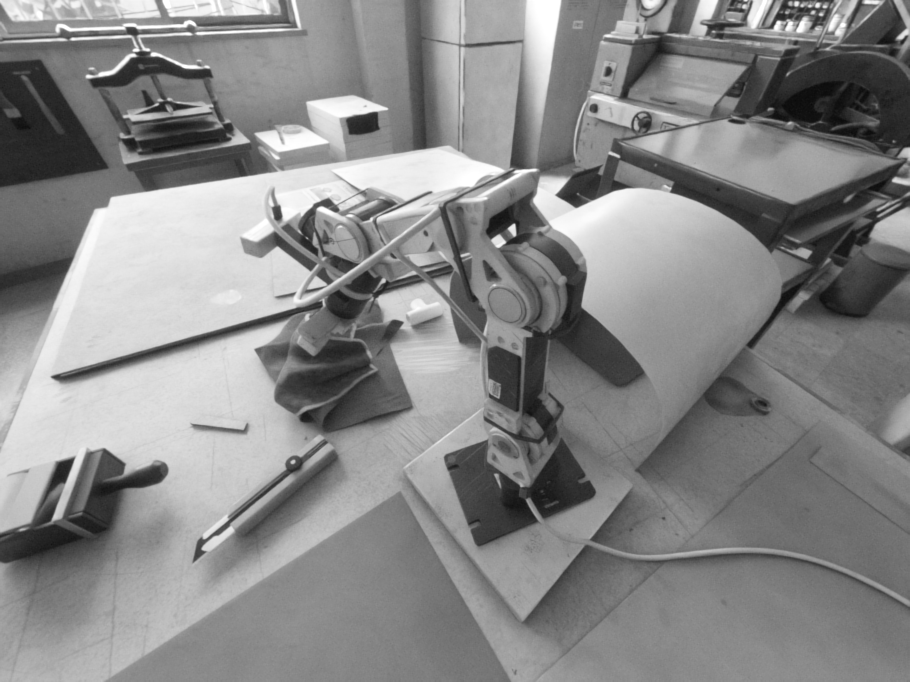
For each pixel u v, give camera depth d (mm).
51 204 2210
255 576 452
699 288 546
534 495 486
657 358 464
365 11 2490
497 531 467
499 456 443
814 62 2170
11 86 1869
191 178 2545
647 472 556
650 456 575
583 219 651
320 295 285
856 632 420
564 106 3494
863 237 2807
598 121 2416
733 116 1451
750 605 437
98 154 2190
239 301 811
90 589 440
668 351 476
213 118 2237
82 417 609
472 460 535
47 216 2228
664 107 2103
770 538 490
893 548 484
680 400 485
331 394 635
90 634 410
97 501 472
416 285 884
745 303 580
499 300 293
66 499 449
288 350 699
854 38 2203
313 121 2526
